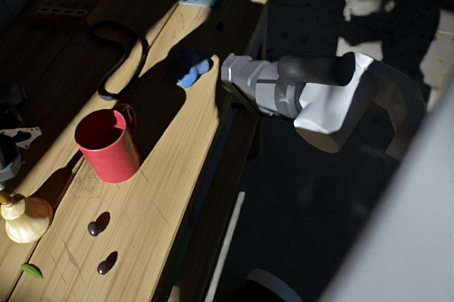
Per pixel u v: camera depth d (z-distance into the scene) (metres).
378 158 1.624
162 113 0.696
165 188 0.605
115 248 0.549
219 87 0.727
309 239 1.430
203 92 0.722
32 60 0.809
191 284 1.049
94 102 0.722
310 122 0.429
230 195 1.209
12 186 0.619
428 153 0.077
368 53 2.014
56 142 0.670
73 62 0.794
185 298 1.027
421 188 0.071
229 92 0.720
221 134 0.793
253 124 1.369
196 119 0.684
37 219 0.558
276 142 1.698
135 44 0.816
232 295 1.322
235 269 1.377
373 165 1.605
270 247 1.420
